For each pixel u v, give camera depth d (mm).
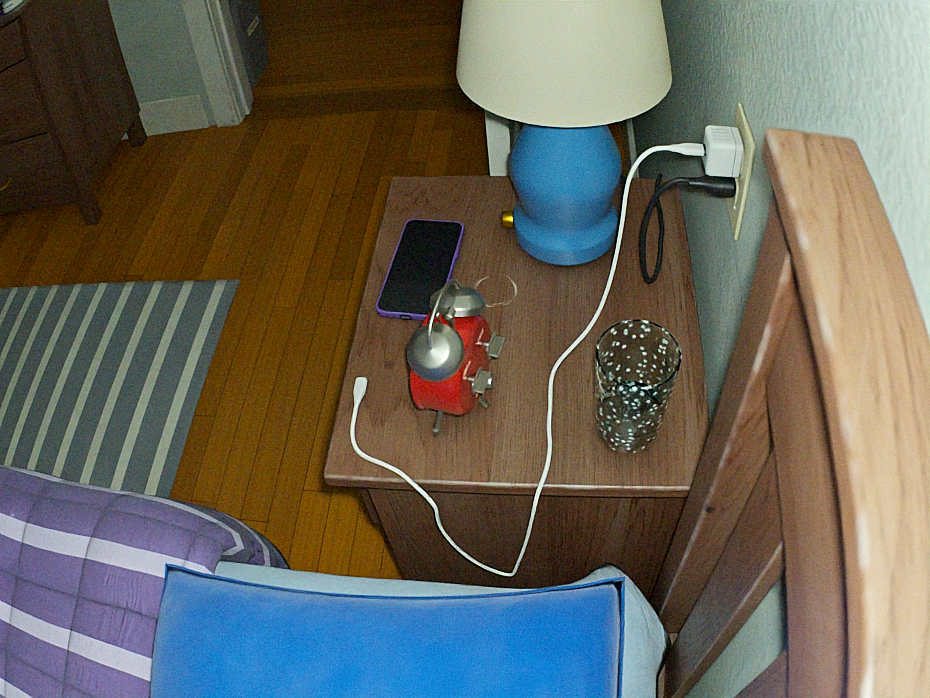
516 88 664
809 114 455
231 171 2051
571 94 653
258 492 1425
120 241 1922
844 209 299
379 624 577
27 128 1653
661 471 720
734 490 510
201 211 1956
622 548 856
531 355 817
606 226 873
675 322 829
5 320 1783
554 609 587
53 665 609
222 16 1938
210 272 1806
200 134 2194
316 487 1424
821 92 423
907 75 277
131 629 647
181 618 587
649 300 851
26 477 789
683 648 640
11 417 1573
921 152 280
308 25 2577
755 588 424
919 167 285
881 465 224
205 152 2128
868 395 242
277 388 1574
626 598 684
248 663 544
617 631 596
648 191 963
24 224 2051
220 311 1714
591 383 789
